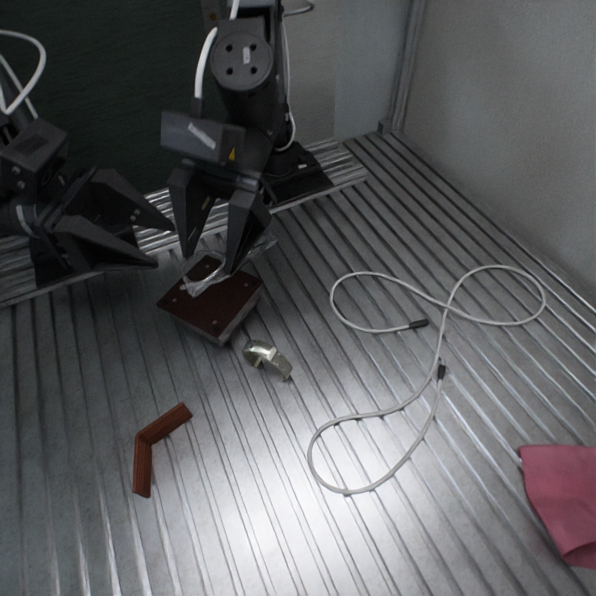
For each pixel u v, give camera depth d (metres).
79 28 0.917
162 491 0.521
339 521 0.495
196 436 0.563
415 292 0.706
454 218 0.818
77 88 1.002
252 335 0.661
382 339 0.650
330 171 0.912
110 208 0.475
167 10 0.968
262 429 0.578
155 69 1.051
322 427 0.560
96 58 0.974
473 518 0.503
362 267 0.744
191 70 1.093
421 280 0.722
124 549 0.483
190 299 0.628
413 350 0.636
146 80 1.060
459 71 0.824
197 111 0.362
